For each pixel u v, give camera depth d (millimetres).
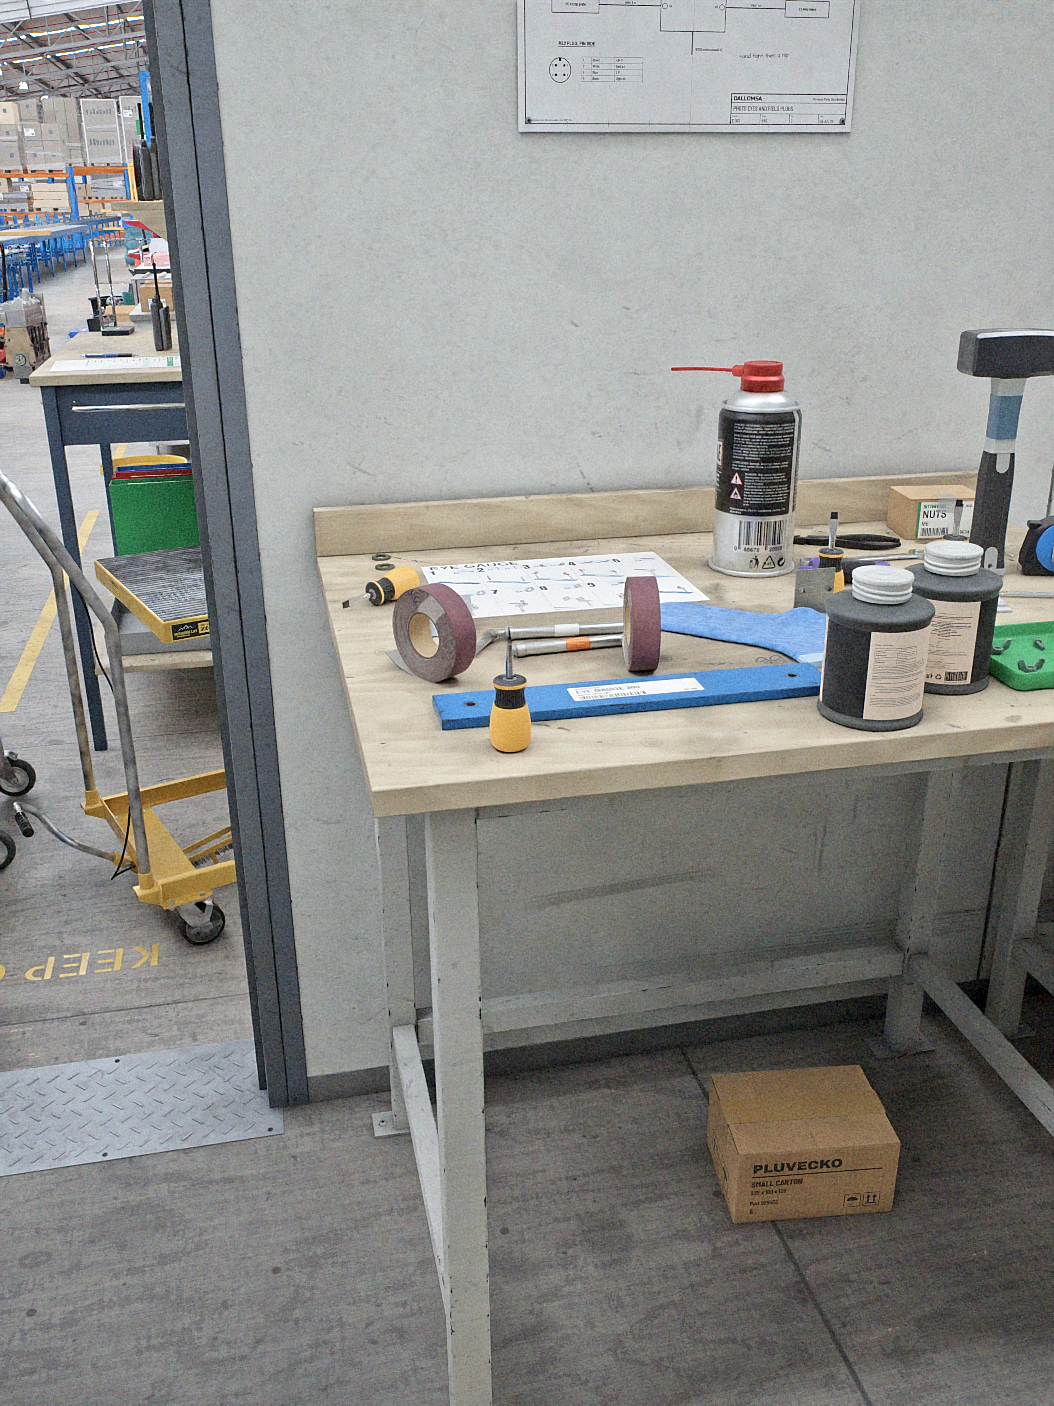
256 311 1475
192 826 2746
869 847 1953
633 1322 1527
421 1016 1791
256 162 1417
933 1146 1805
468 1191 1185
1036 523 1457
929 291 1643
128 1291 1577
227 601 1593
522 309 1540
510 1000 1824
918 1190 1725
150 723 3288
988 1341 1497
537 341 1558
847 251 1600
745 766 1019
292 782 1705
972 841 1993
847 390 1669
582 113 1469
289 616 1619
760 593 1417
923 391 1693
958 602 1092
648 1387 1444
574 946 1903
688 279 1570
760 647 1248
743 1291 1569
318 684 1661
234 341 1479
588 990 1846
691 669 1192
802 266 1595
